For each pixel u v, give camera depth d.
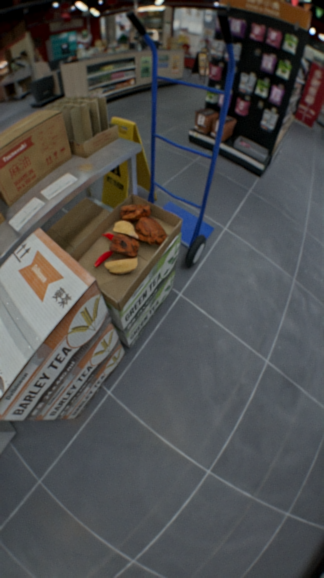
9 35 2.445
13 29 2.238
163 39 2.842
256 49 0.969
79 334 0.491
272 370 0.981
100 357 0.705
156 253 0.669
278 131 1.477
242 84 1.241
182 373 0.981
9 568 0.363
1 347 0.356
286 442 0.805
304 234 1.447
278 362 0.999
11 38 2.565
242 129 1.729
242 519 0.636
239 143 1.779
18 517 0.572
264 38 0.843
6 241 0.526
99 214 1.140
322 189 1.860
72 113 0.574
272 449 0.797
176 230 0.734
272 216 1.501
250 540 0.567
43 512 0.619
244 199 1.568
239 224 1.426
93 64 2.032
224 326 1.089
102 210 1.155
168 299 1.150
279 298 1.171
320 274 1.272
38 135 0.533
